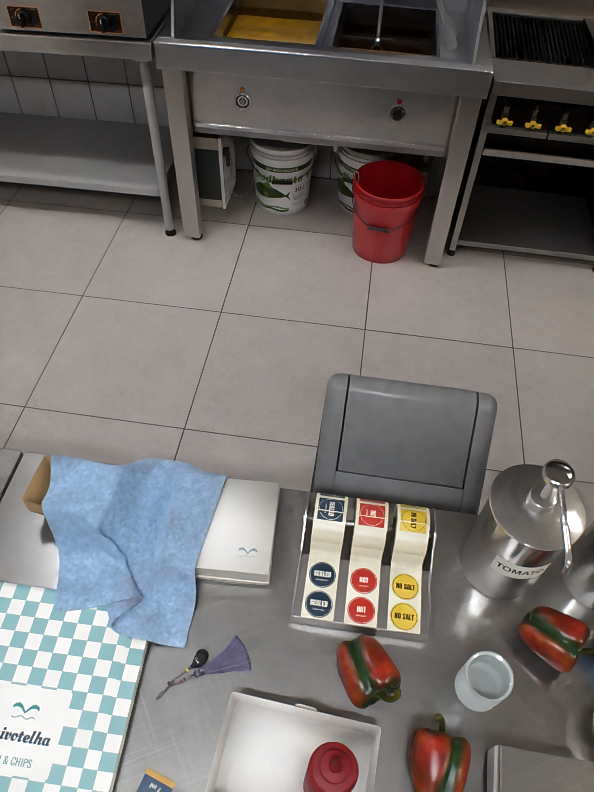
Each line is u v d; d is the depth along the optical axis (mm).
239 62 2188
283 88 2330
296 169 2810
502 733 825
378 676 798
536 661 884
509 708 845
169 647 885
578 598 935
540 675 872
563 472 756
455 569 969
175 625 901
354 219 2737
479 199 2985
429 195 3100
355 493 1298
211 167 2704
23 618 890
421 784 737
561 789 732
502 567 863
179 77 2276
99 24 2130
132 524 975
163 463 1050
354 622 884
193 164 2584
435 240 2675
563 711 843
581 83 2126
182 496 978
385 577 928
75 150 2925
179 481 999
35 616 893
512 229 2844
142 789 771
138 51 2186
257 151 2780
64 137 2996
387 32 2577
